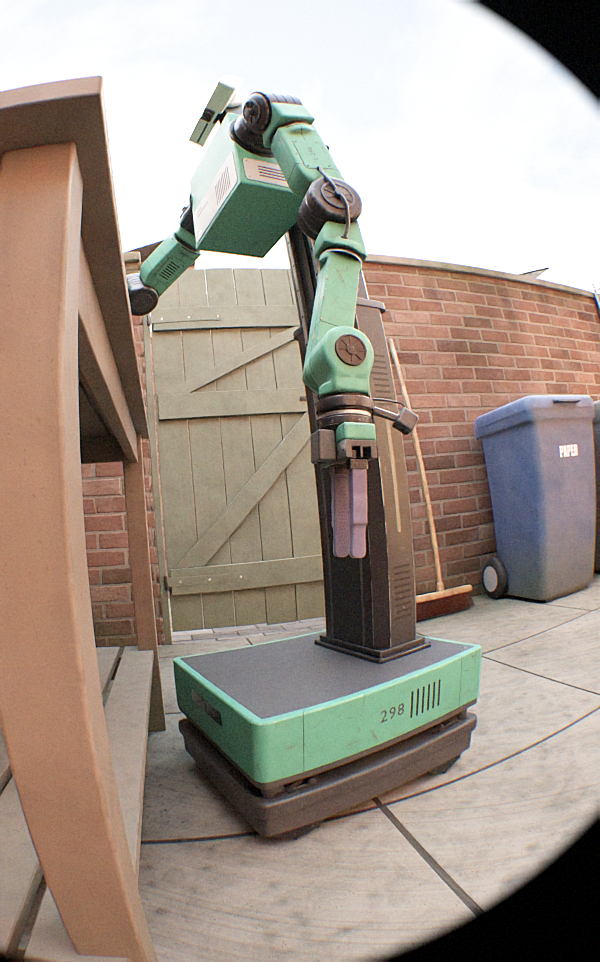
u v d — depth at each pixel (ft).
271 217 2.836
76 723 0.632
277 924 1.143
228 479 6.875
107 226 1.102
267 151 2.553
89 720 0.638
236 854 1.720
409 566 2.514
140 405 2.934
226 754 2.104
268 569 6.664
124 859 0.648
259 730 1.785
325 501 2.934
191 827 2.012
